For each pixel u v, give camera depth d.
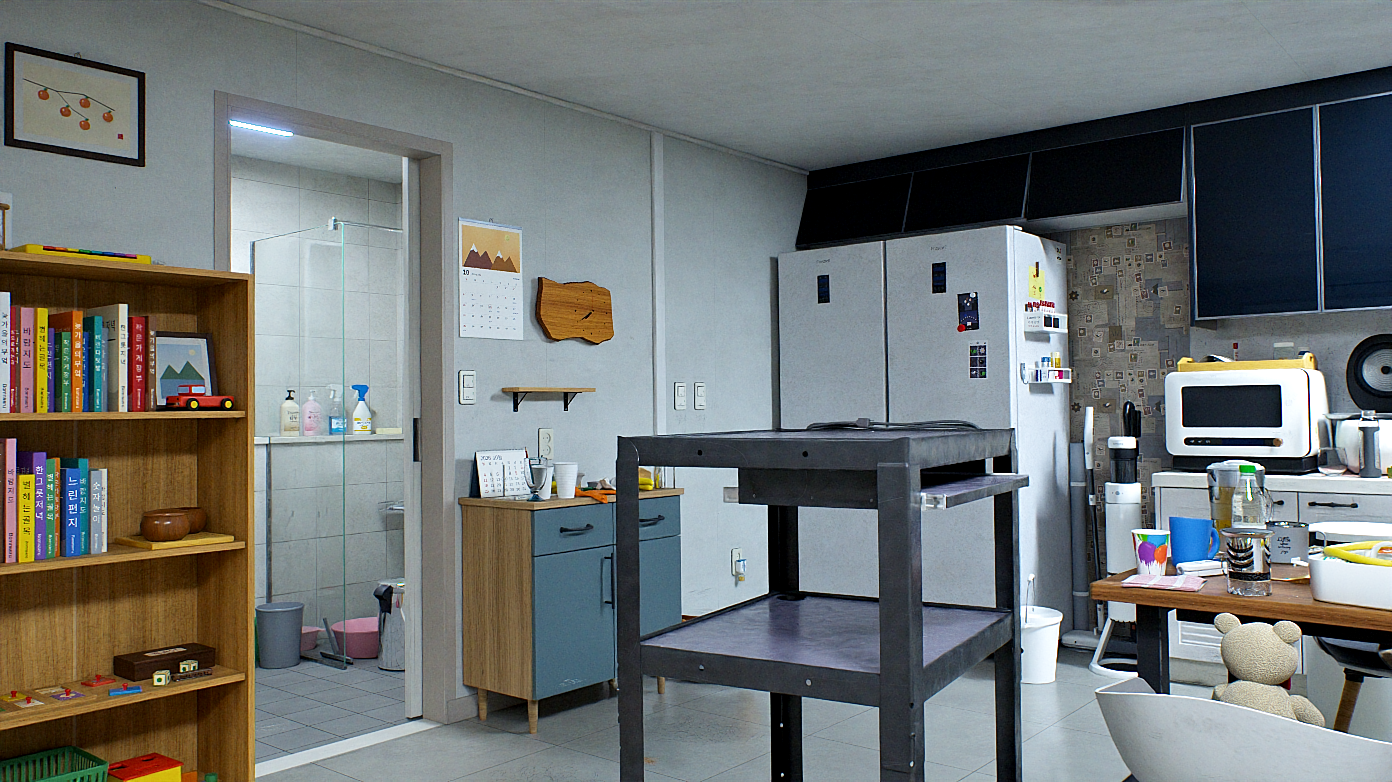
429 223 3.915
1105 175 4.647
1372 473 3.882
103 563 2.684
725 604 5.071
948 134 4.952
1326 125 4.147
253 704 2.957
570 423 4.336
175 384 2.996
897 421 4.938
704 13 3.402
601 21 3.461
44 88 2.879
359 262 5.681
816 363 5.226
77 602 2.899
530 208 4.202
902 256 4.931
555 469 3.804
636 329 4.649
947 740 3.570
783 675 1.817
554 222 4.297
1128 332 4.949
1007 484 2.059
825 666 1.826
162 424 3.083
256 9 3.323
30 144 2.844
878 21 3.492
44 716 2.573
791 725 2.541
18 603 2.791
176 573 3.102
